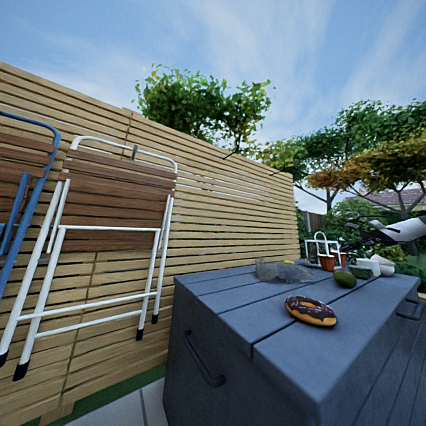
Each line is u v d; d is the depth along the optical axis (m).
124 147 0.657
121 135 0.728
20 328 0.458
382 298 0.486
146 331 0.626
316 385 0.200
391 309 0.415
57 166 0.578
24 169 0.473
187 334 0.451
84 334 0.528
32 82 0.597
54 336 0.490
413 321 0.586
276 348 0.261
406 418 0.360
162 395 0.554
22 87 0.572
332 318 0.324
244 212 1.076
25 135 0.548
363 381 0.285
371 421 0.272
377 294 0.517
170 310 0.691
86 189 0.548
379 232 0.503
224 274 0.686
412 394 0.416
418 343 0.560
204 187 0.932
